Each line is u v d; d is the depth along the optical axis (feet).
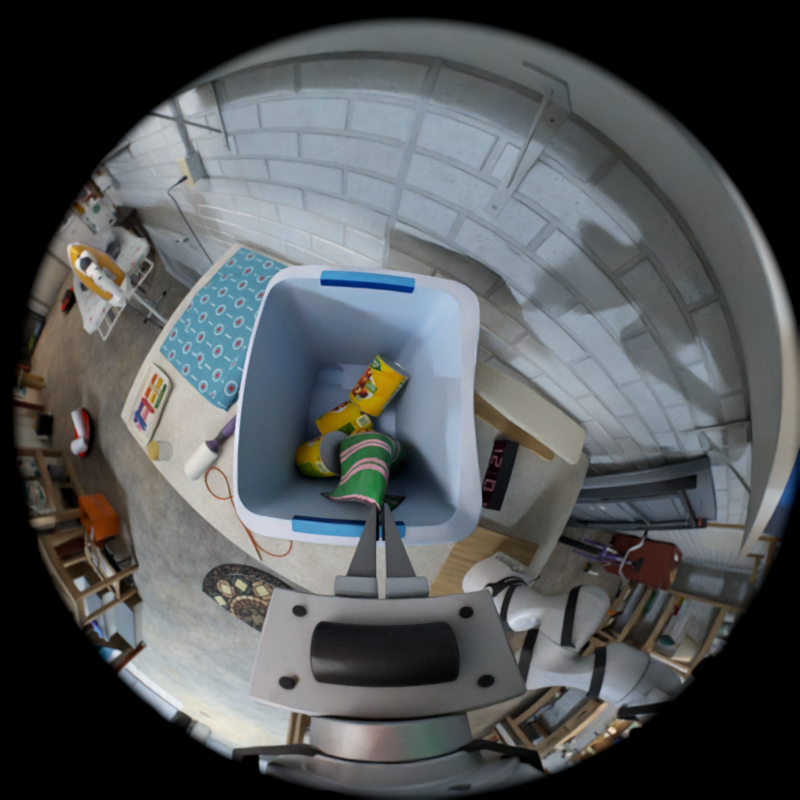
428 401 1.216
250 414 0.800
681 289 0.473
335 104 0.412
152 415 1.422
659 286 0.568
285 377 1.178
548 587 4.504
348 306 1.065
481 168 0.636
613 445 1.913
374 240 1.386
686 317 0.548
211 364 1.654
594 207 0.513
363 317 1.165
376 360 1.482
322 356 1.640
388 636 0.192
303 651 0.170
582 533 4.924
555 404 2.046
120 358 3.079
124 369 3.112
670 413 1.045
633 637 3.161
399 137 0.591
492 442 2.088
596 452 2.255
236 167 0.853
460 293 0.962
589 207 0.529
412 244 1.291
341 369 1.859
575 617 0.757
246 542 1.531
